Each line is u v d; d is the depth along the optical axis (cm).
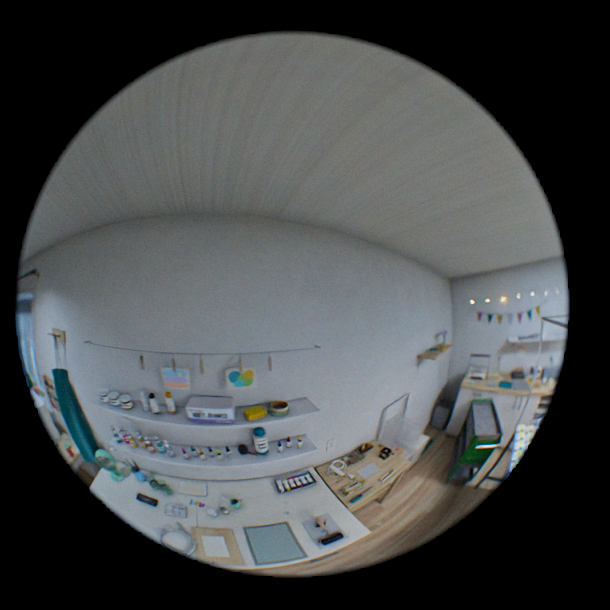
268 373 71.7
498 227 33.1
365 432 91.9
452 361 166.9
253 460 50.7
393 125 18.4
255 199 61.6
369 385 94.0
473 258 90.4
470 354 136.0
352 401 88.1
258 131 26.8
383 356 100.2
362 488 45.2
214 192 52.4
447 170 25.1
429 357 106.0
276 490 49.7
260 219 76.3
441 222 59.7
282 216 77.1
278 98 15.4
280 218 79.0
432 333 136.4
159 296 56.5
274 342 74.1
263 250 75.7
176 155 27.2
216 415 48.8
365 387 92.5
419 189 42.5
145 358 50.9
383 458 67.4
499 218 26.5
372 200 58.8
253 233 74.5
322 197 61.2
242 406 64.9
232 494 41.2
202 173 39.9
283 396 73.0
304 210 71.9
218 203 60.4
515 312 62.1
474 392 84.7
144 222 53.0
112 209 34.4
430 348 128.4
